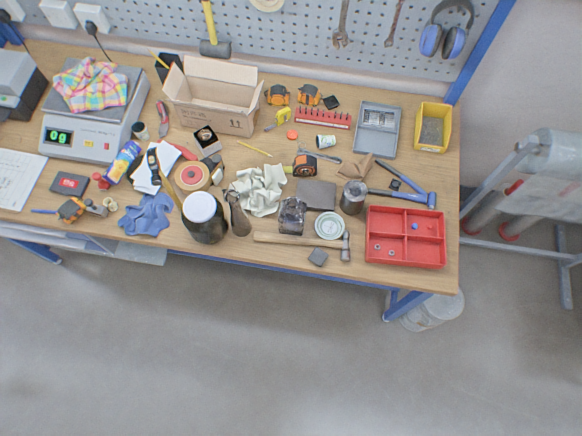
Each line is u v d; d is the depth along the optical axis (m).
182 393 1.841
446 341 1.943
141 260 2.086
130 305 1.995
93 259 2.085
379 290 2.037
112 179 1.295
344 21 1.193
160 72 1.458
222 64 1.351
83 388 1.845
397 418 1.810
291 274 2.065
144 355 1.904
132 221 1.288
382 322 1.975
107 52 1.592
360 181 1.252
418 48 1.294
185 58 1.362
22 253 2.094
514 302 2.020
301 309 1.995
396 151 1.426
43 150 1.365
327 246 1.271
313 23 1.275
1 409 1.808
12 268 2.062
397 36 1.266
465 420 1.809
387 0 1.159
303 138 1.443
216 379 1.866
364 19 1.229
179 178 1.314
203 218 1.125
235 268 2.074
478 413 1.821
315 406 1.826
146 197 1.343
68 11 1.379
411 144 1.438
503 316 1.992
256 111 1.422
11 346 1.914
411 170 1.396
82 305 1.992
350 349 1.924
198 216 1.129
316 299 2.016
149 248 1.940
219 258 1.923
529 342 1.945
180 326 1.958
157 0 1.296
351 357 1.910
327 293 2.028
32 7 1.416
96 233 1.296
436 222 1.316
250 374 1.876
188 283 2.041
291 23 1.289
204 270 2.068
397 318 1.983
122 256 2.093
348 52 1.358
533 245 2.140
